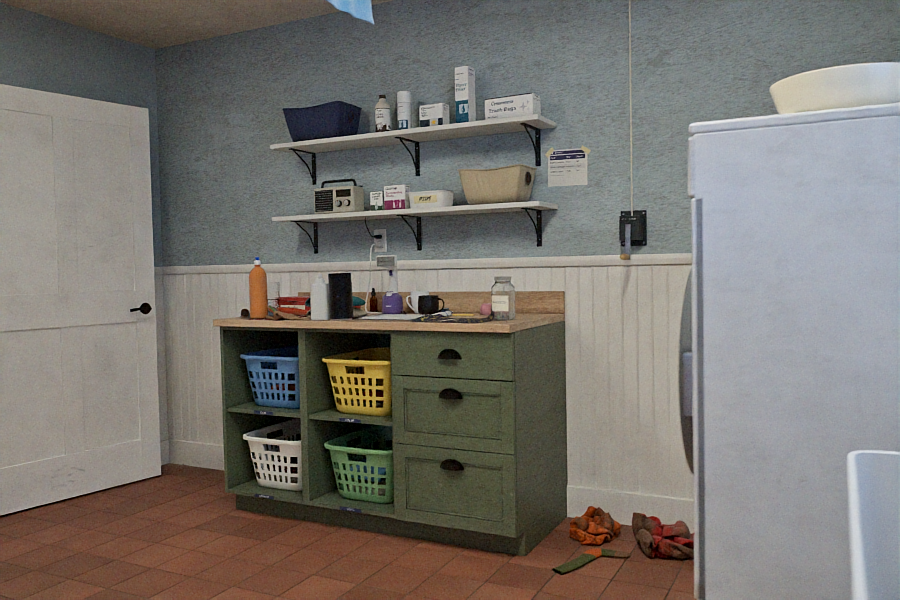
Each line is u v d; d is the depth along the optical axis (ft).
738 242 4.377
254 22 13.240
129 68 14.183
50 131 12.346
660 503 10.646
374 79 12.512
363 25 12.563
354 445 12.042
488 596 8.616
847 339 4.147
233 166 13.950
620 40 10.673
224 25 13.369
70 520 11.580
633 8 10.573
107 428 13.146
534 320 10.076
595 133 10.890
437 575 9.233
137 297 13.539
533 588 8.804
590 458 11.130
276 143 13.481
